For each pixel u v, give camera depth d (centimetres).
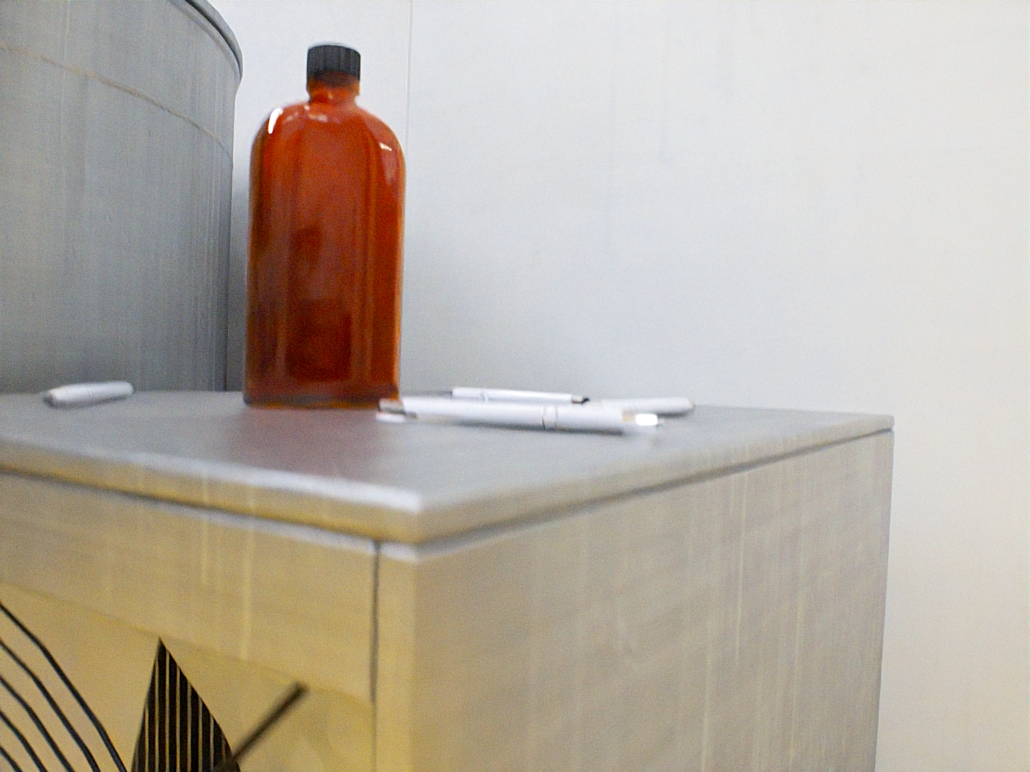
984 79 77.2
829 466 50.0
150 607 23.7
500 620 21.4
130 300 76.6
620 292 97.4
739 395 90.0
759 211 88.8
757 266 88.9
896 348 81.6
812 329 85.9
